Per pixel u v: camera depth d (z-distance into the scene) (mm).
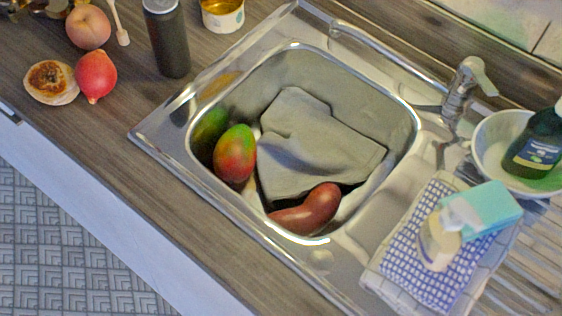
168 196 958
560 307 884
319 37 1162
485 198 882
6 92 1064
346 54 1139
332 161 1135
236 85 1097
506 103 1077
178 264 1159
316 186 1094
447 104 1059
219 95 1079
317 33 1168
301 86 1241
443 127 1052
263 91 1194
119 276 1822
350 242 930
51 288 1803
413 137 1057
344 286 885
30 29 1146
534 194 916
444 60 1117
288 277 888
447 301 840
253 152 1102
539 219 957
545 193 918
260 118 1228
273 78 1193
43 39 1133
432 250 812
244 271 891
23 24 1152
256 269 893
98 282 1814
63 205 1719
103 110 1049
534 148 915
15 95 1061
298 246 918
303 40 1157
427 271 864
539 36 969
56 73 1048
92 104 1055
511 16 972
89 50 1123
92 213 1459
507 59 1021
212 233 924
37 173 1613
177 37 1003
